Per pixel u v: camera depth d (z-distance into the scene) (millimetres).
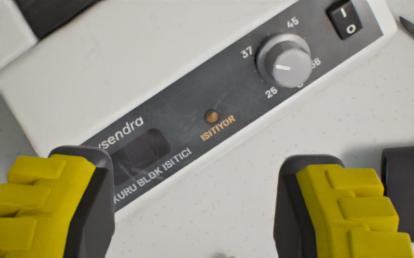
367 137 462
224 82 389
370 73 464
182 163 403
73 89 384
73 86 384
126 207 407
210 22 381
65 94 384
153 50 383
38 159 158
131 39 384
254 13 380
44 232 138
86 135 383
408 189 426
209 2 382
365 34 399
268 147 466
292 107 439
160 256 466
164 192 444
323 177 156
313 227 144
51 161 158
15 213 145
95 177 157
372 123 462
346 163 461
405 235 138
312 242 140
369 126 462
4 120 481
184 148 400
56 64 386
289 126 466
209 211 466
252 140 467
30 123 385
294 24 385
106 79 383
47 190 149
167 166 402
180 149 399
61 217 143
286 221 156
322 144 464
